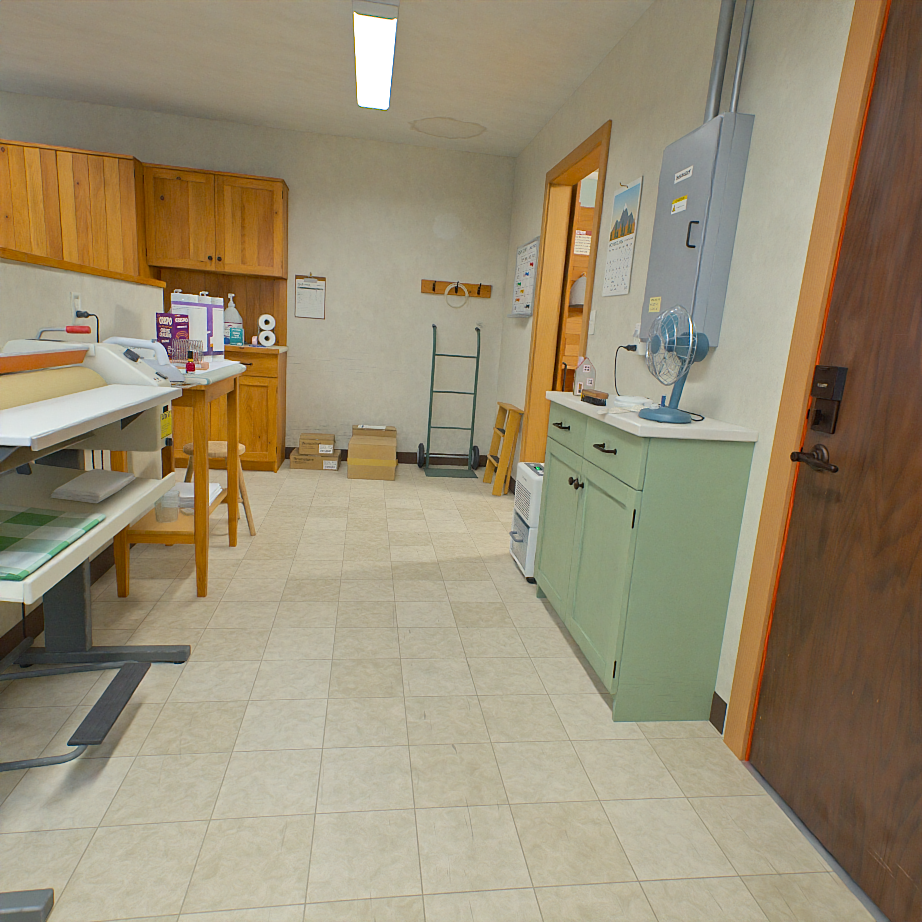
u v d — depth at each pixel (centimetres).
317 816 146.1
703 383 205.7
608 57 304.0
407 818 147.3
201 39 324.7
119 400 149.5
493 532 361.3
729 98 198.9
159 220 435.4
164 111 446.5
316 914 122.7
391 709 188.0
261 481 436.5
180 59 352.6
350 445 456.4
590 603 208.9
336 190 476.0
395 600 262.4
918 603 125.2
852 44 147.1
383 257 490.6
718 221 189.9
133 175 412.8
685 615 185.9
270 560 296.0
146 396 159.6
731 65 198.9
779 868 142.0
